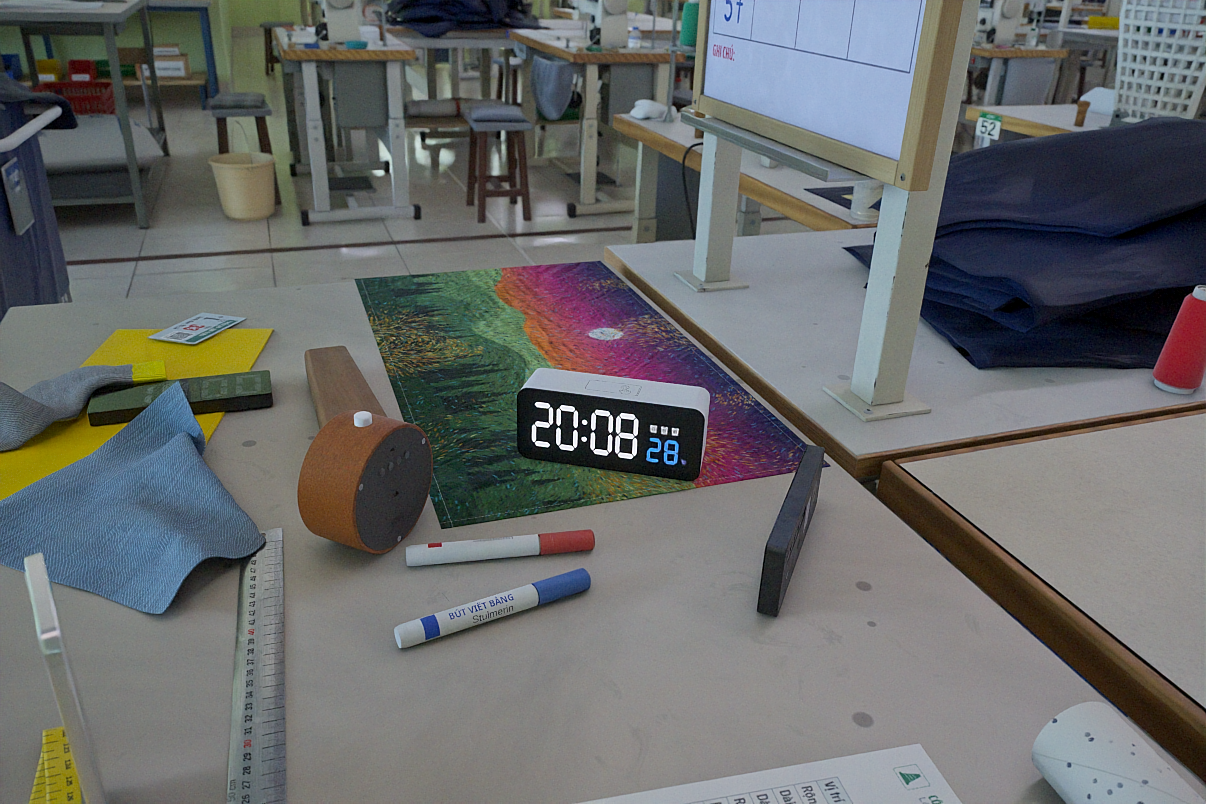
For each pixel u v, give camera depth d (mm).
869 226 1624
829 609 661
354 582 670
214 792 502
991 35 5264
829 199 1775
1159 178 1108
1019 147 1255
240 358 1013
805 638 632
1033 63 5173
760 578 691
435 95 5948
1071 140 1228
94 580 659
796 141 986
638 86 4356
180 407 822
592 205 4467
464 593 663
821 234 1557
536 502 774
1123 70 2645
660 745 543
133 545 686
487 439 869
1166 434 930
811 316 1200
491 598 635
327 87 5043
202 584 662
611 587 675
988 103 5220
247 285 3444
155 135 5117
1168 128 1180
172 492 753
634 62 4246
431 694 573
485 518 749
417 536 725
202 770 515
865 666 609
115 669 583
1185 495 823
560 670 596
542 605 654
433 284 1258
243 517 729
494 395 955
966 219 1190
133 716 549
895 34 825
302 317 1135
